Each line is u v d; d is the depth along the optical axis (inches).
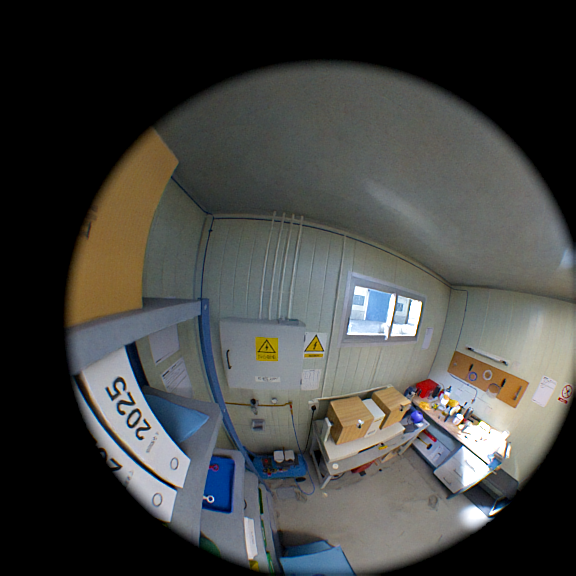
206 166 7.40
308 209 24.42
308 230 29.00
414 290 44.01
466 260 25.66
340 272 33.19
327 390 41.02
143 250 2.67
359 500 22.21
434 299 49.97
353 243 33.14
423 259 38.79
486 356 32.47
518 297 18.85
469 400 35.61
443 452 32.35
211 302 25.54
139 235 2.02
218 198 16.35
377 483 29.30
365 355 42.45
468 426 25.44
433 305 50.48
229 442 33.10
